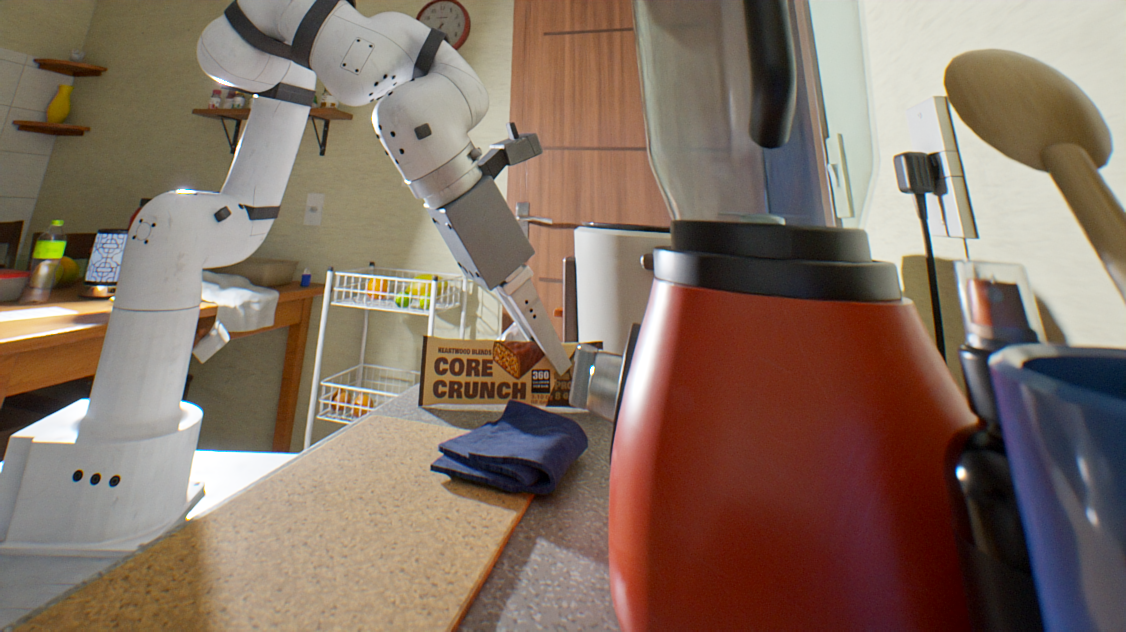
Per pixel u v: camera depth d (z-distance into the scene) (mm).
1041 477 123
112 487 487
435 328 2015
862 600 208
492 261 550
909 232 626
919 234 599
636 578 242
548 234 1833
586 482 417
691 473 242
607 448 481
